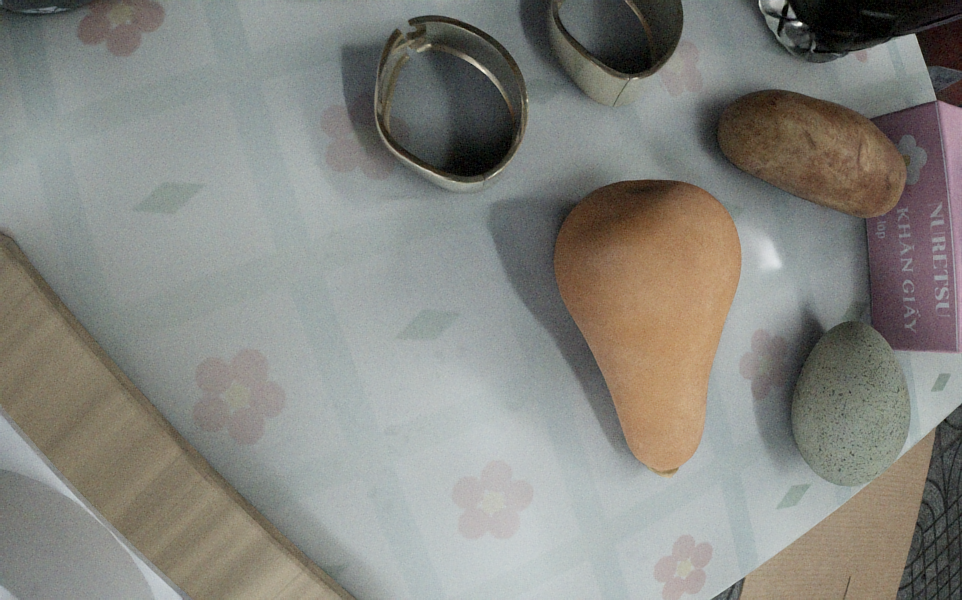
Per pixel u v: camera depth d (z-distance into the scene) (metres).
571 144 0.260
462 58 0.244
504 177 0.251
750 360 0.291
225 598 0.198
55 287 0.197
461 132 0.245
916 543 1.517
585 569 0.262
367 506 0.233
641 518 0.271
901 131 0.288
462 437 0.245
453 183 0.216
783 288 0.298
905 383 0.256
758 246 0.293
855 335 0.266
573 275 0.218
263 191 0.221
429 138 0.241
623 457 0.268
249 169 0.219
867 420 0.248
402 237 0.238
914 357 0.337
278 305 0.223
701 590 0.283
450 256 0.244
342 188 0.230
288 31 0.223
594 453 0.263
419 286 0.240
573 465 0.260
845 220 0.315
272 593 0.204
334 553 0.228
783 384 0.298
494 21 0.250
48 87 0.194
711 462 0.284
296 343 0.225
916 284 0.289
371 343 0.234
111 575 0.162
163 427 0.197
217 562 0.198
